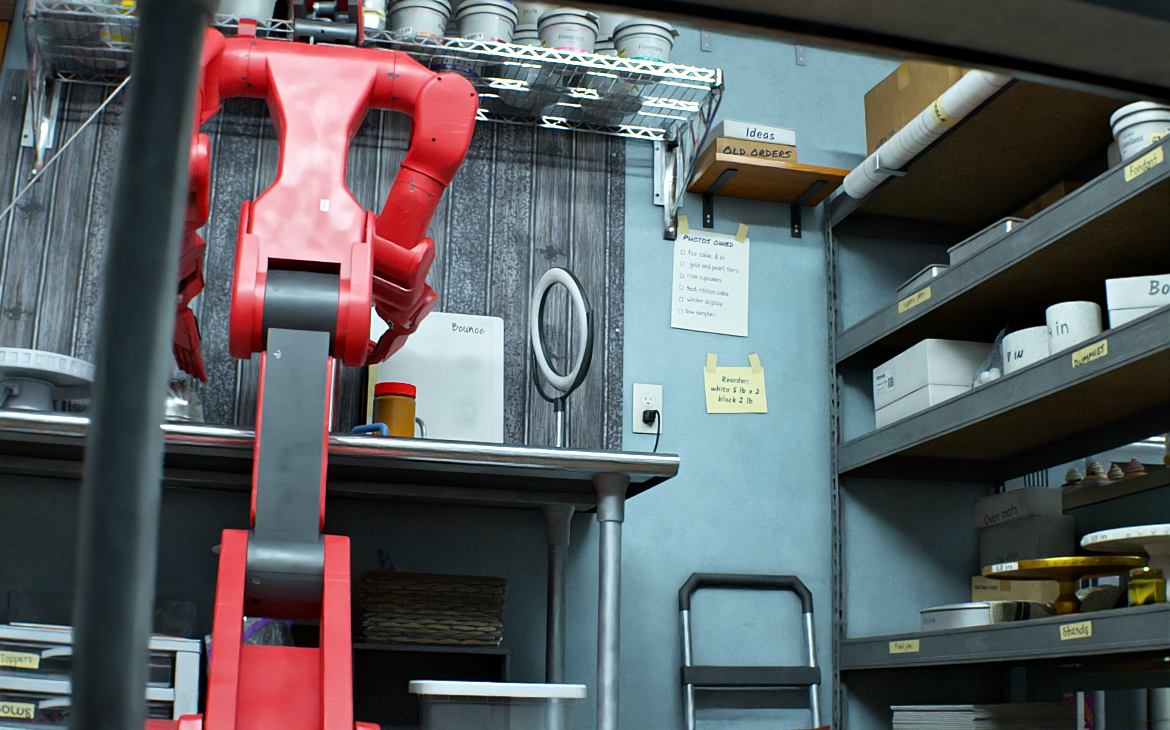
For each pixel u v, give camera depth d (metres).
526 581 3.007
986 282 2.789
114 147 2.997
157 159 0.713
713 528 3.142
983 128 2.862
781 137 3.203
